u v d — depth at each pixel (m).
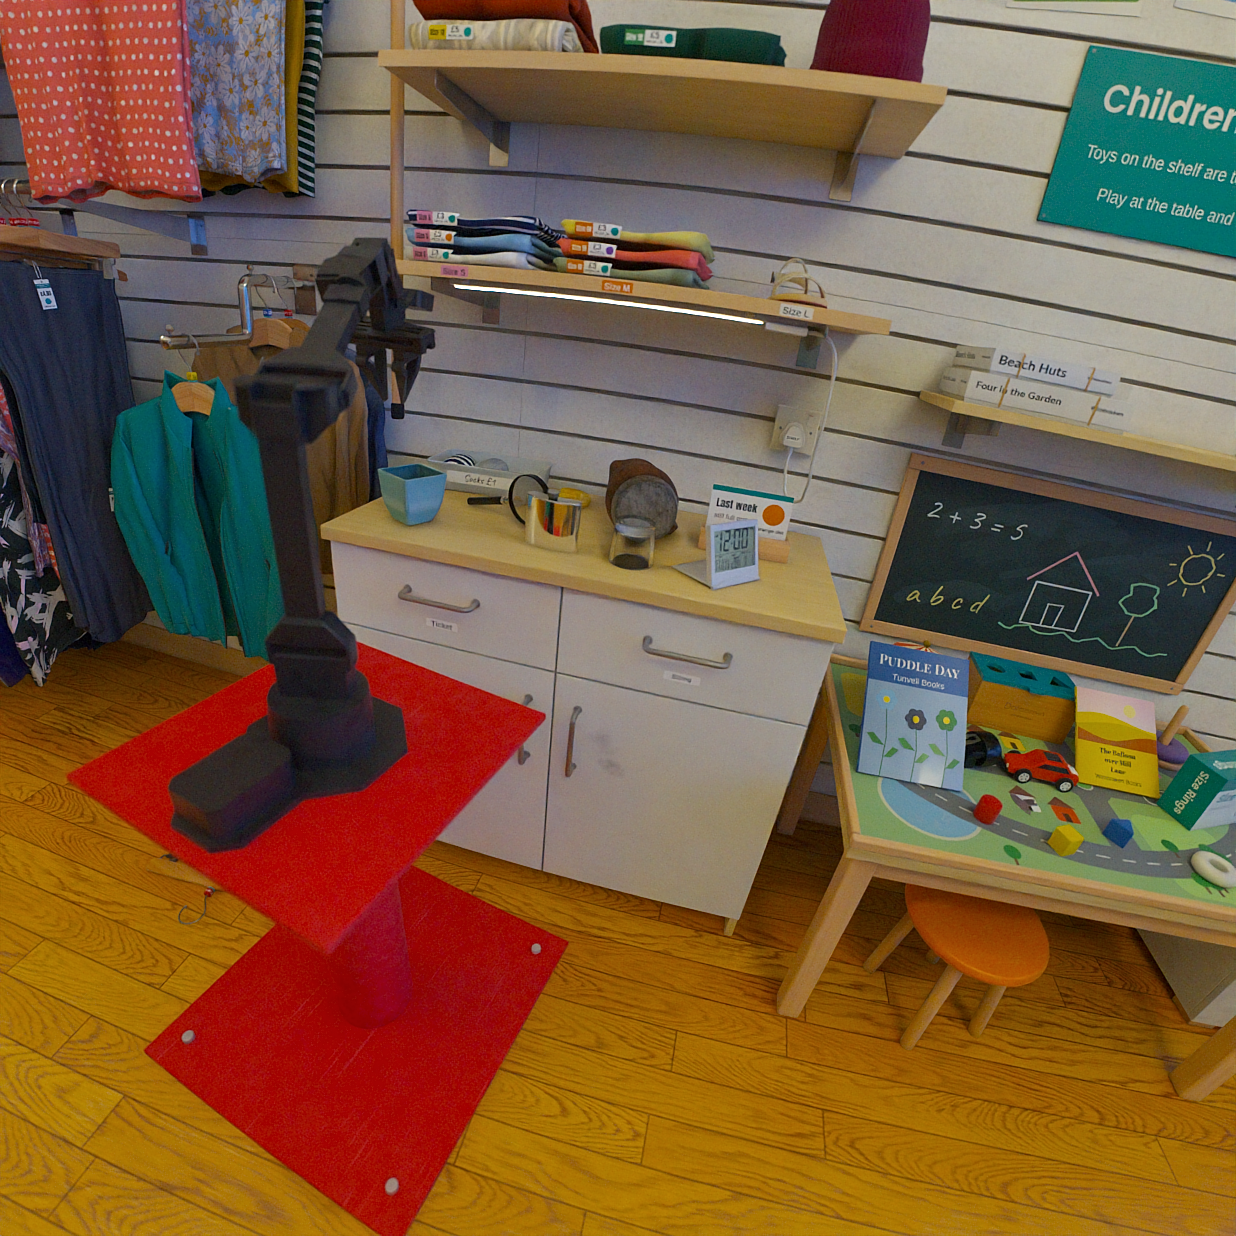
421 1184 0.768
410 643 1.044
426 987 1.033
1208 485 1.035
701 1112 0.910
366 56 1.039
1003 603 1.211
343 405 0.596
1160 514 1.063
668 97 0.832
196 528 1.151
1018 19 0.821
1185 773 0.945
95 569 1.264
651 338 1.155
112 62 0.802
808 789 1.437
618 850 1.152
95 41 0.794
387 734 0.761
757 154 0.981
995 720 1.154
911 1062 1.009
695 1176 0.827
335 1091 0.857
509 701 0.878
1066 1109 0.945
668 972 1.136
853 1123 0.911
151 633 1.822
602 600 0.928
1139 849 0.883
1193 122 0.818
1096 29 0.804
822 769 1.494
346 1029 0.943
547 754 1.083
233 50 0.939
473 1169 0.802
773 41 0.723
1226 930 0.767
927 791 0.969
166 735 0.705
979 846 0.862
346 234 1.182
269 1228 0.705
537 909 1.233
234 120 0.989
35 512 1.145
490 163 1.071
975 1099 0.955
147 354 1.401
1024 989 1.156
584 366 1.205
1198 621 1.132
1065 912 0.848
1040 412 0.884
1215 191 0.848
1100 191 0.886
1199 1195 0.832
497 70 0.799
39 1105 0.773
